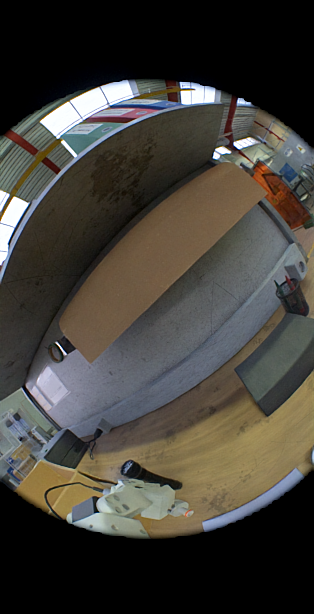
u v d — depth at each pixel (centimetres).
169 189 39.4
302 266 27.3
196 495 8.2
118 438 42.7
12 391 57.5
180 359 46.2
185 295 43.5
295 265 27.2
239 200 22.6
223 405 27.1
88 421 55.4
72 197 20.1
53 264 31.8
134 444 34.2
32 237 19.8
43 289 35.4
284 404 13.6
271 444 9.3
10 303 25.5
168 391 44.9
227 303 41.4
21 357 47.6
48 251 26.9
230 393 28.7
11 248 17.2
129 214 39.7
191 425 28.6
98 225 34.1
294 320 18.8
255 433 13.9
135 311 30.0
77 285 49.5
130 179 26.0
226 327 39.3
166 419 38.0
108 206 30.3
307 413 7.8
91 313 31.5
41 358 59.3
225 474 10.0
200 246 26.1
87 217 28.4
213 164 32.7
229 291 40.9
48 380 60.6
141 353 48.2
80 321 32.3
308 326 14.3
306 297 24.4
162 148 20.1
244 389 25.9
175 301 44.2
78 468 29.7
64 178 14.8
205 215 24.8
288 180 255.1
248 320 37.7
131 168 22.6
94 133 12.6
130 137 13.6
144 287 29.0
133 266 28.6
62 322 34.3
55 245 27.4
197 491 9.1
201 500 6.6
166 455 23.1
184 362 43.2
